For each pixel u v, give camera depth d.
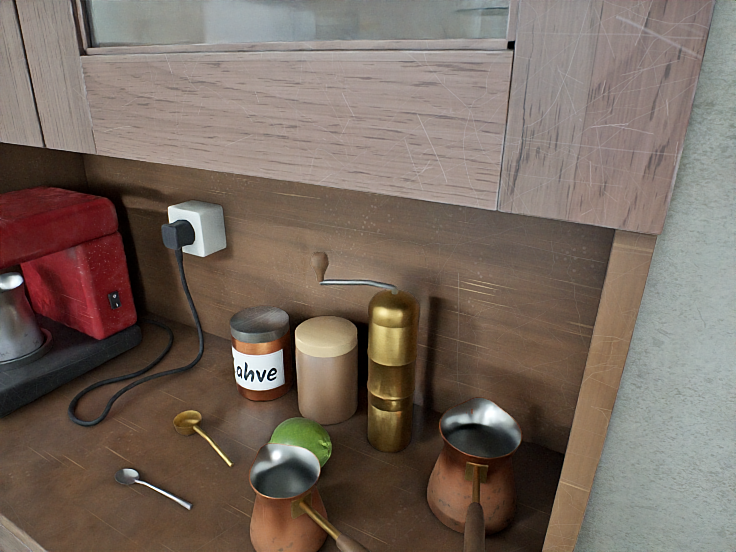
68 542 0.463
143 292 0.897
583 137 0.202
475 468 0.449
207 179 0.718
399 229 0.590
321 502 0.472
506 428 0.500
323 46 0.249
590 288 0.503
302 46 0.255
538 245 0.515
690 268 0.460
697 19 0.170
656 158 0.191
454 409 0.512
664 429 0.524
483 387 0.608
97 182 0.854
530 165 0.216
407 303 0.519
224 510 0.504
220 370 0.739
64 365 0.682
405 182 0.249
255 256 0.724
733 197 0.424
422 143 0.237
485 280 0.558
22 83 0.382
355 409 0.650
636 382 0.522
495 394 0.603
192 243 0.710
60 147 0.385
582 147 0.203
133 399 0.670
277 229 0.685
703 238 0.446
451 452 0.468
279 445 0.483
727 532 0.527
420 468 0.563
